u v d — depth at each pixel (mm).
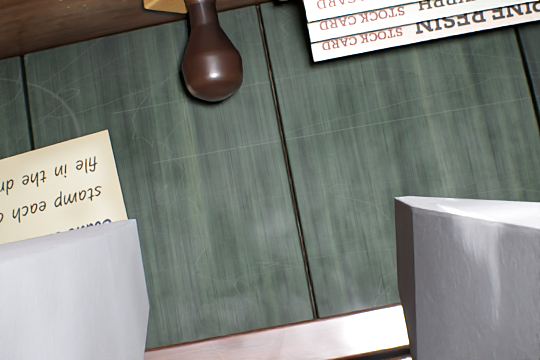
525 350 60
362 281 563
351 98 583
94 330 80
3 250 73
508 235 61
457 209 76
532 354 59
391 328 343
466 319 72
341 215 571
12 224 586
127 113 593
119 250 90
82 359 77
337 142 579
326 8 420
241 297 567
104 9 564
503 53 581
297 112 584
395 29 474
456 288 74
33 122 597
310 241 570
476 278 68
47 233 583
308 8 420
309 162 578
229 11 599
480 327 69
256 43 594
